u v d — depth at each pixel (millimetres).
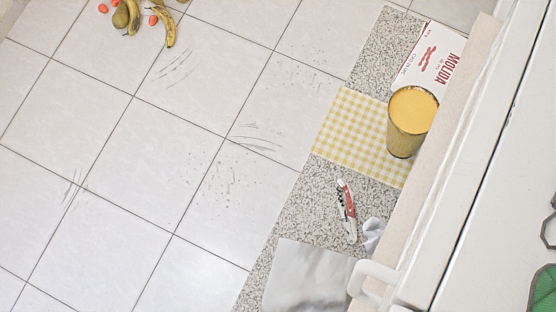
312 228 1244
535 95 607
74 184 2235
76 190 2228
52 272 2140
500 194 578
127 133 2289
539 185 580
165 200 2209
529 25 634
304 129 2275
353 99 1321
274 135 2271
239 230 2170
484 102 609
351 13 2415
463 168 589
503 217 571
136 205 2206
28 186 2238
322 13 2418
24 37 2427
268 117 2293
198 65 2364
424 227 592
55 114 2321
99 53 2393
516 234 566
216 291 2108
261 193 2207
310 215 1252
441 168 814
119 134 2289
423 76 1281
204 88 2335
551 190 578
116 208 2204
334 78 2333
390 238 848
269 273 1219
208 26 2414
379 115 1309
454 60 1290
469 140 597
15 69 2385
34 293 2118
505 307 546
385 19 1381
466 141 597
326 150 1287
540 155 588
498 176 583
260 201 2199
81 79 2362
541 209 572
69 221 2194
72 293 2116
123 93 2338
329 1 2433
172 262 2142
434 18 2400
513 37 630
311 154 1290
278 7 2431
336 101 1320
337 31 2392
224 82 2340
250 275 1219
